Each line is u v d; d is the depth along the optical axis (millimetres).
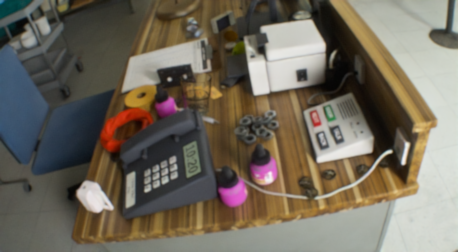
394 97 565
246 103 887
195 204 684
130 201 683
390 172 647
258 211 646
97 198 686
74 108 1591
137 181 714
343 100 764
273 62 831
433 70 2051
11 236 1656
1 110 1215
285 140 768
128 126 910
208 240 714
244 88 936
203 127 748
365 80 782
